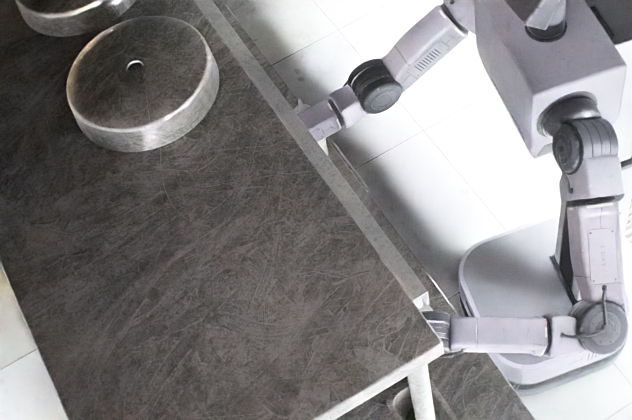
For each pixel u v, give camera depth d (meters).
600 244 1.697
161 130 1.521
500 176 3.251
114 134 1.519
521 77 1.740
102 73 1.569
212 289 1.392
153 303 1.395
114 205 1.500
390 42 3.643
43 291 1.435
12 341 3.200
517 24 1.797
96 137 1.549
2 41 1.743
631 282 2.967
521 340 1.679
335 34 3.707
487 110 3.405
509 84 1.838
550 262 2.764
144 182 1.514
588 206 1.694
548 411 2.791
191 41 1.577
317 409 1.270
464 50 3.567
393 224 3.216
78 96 1.553
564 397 2.806
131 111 1.514
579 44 1.750
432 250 3.141
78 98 1.551
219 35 1.659
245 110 1.560
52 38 1.724
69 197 1.522
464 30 2.001
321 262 1.388
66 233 1.486
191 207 1.475
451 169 3.296
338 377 1.290
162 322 1.376
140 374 1.337
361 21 3.723
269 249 1.413
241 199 1.468
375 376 1.282
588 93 1.742
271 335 1.338
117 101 1.531
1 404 3.079
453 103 3.444
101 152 1.561
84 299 1.416
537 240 2.808
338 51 3.658
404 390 2.005
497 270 2.777
